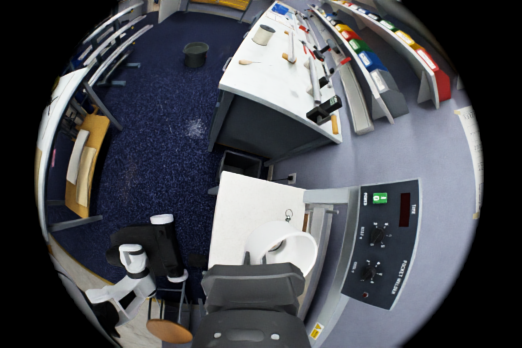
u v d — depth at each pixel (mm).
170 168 1067
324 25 861
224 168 1278
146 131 985
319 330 214
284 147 1026
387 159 429
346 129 673
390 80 310
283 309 77
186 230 1054
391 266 146
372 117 489
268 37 478
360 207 271
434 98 137
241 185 437
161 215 952
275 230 210
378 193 227
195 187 1146
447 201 130
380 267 169
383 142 453
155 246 778
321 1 751
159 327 295
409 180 166
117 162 825
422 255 172
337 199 383
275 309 73
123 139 865
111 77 709
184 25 1187
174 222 1019
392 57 302
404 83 294
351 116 643
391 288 117
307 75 643
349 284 216
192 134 1186
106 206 716
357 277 207
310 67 615
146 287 353
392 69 336
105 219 686
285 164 1217
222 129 879
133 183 892
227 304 78
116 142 824
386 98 315
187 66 1206
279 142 958
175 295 851
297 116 546
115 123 714
